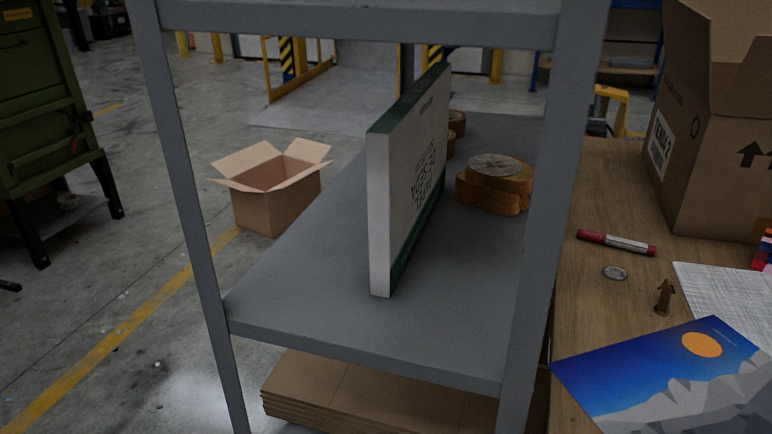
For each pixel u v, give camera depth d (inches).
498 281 30.14
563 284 32.68
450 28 16.48
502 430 24.87
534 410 37.73
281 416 40.68
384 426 37.30
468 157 46.20
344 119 162.29
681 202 36.46
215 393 69.21
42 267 94.33
